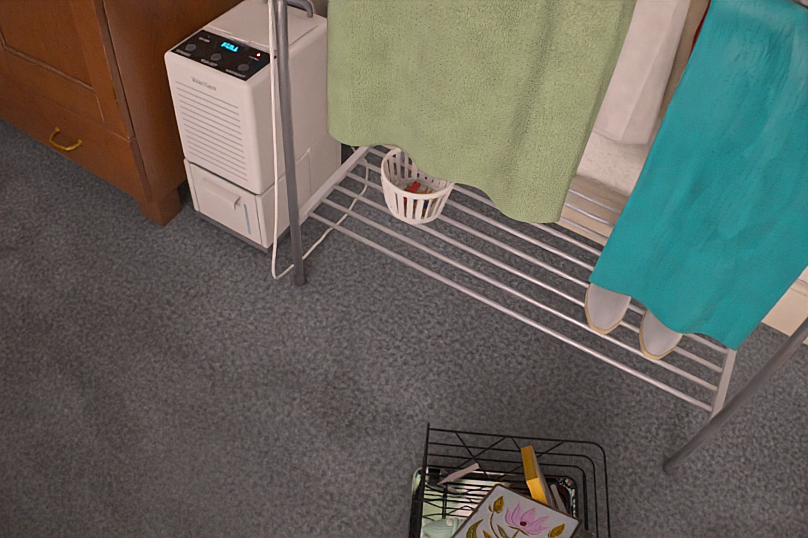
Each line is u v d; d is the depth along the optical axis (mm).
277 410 1258
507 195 920
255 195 1362
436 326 1419
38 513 1053
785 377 1389
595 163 1479
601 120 958
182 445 1188
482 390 1326
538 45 785
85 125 1350
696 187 793
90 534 1046
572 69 755
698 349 1427
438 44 838
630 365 1388
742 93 671
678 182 806
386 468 1200
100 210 1553
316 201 1345
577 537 956
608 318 1167
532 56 803
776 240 780
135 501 1102
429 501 1160
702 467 1235
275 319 1395
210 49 1196
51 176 1617
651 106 930
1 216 1512
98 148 1389
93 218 1534
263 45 1209
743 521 1156
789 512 1168
